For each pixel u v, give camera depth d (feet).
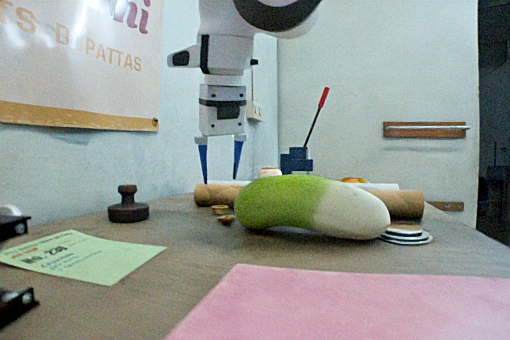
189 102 2.727
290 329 0.399
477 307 0.416
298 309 0.460
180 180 2.602
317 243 1.031
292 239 1.093
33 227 1.137
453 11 4.893
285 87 6.196
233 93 1.348
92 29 1.507
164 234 1.149
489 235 9.336
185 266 0.803
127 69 1.836
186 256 0.890
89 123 1.526
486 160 15.216
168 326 0.485
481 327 0.365
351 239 1.065
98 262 0.780
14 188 1.146
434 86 5.116
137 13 1.869
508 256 0.767
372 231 0.974
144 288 0.641
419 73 5.205
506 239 8.778
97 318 0.488
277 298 0.504
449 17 4.925
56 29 1.272
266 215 1.136
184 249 0.962
